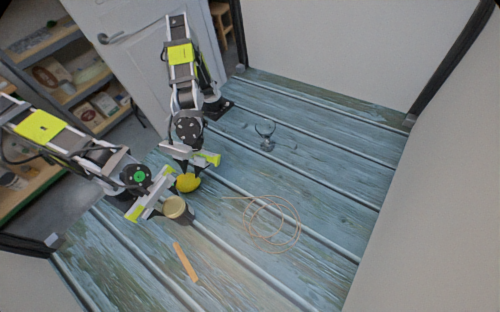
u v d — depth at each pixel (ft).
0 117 1.524
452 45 2.111
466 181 0.965
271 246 2.169
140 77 4.983
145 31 4.621
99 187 6.040
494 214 0.705
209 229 2.345
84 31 3.771
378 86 2.883
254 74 3.851
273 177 2.615
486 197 0.785
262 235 2.241
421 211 1.265
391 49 2.470
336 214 2.271
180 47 1.944
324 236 2.161
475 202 0.832
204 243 2.265
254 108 3.345
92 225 2.539
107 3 3.875
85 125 6.826
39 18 5.493
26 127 1.540
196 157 2.080
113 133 7.256
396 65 2.565
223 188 2.612
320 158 2.688
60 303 1.916
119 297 2.067
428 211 1.178
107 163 1.551
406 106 2.865
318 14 2.639
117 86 7.868
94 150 1.599
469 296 0.638
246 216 2.378
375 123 2.897
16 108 1.549
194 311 1.930
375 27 2.399
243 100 3.483
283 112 3.220
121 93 7.358
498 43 1.335
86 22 3.727
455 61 2.117
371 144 2.714
